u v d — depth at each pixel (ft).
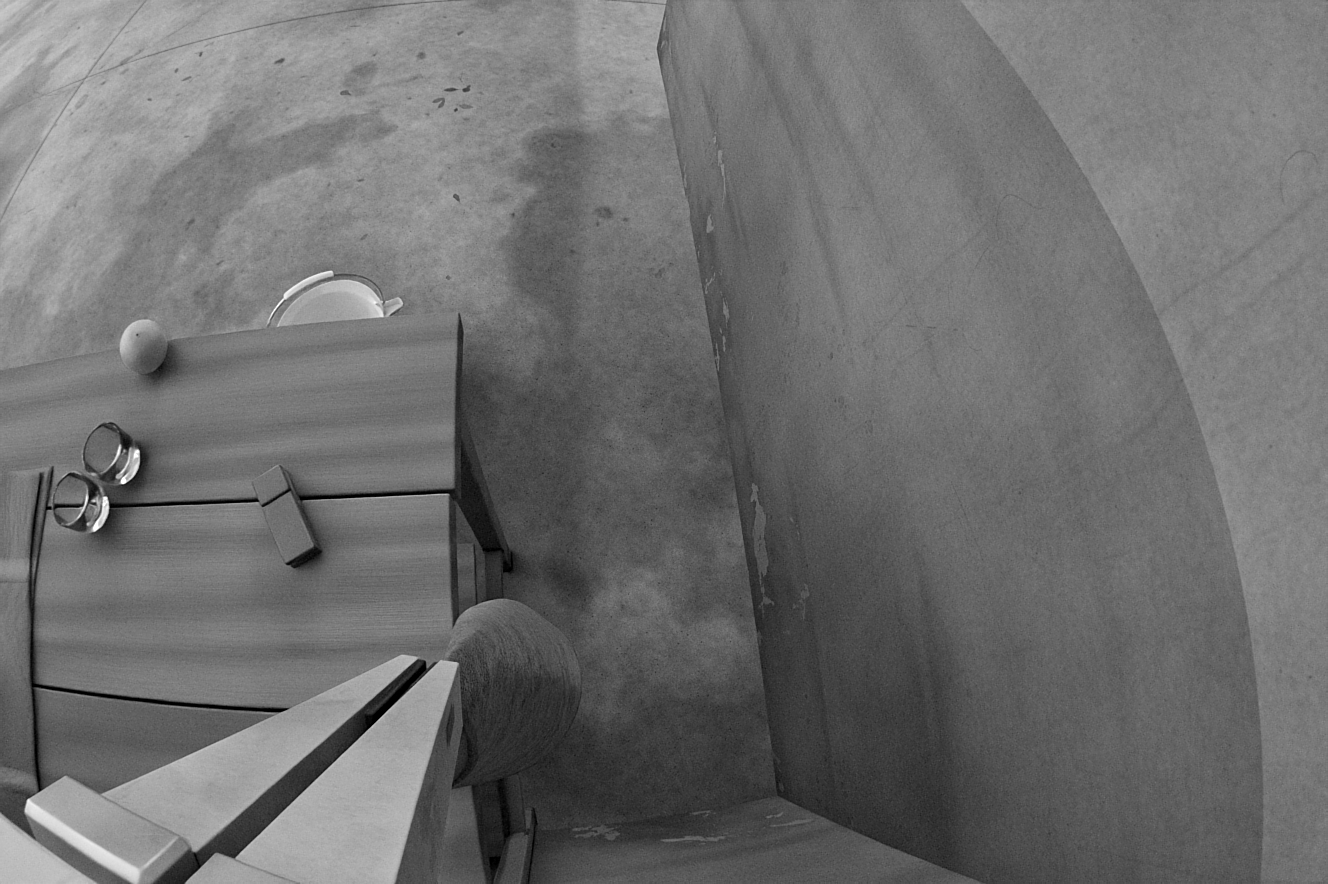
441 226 4.875
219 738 1.018
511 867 2.265
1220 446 0.969
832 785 2.961
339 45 5.616
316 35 5.651
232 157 4.800
